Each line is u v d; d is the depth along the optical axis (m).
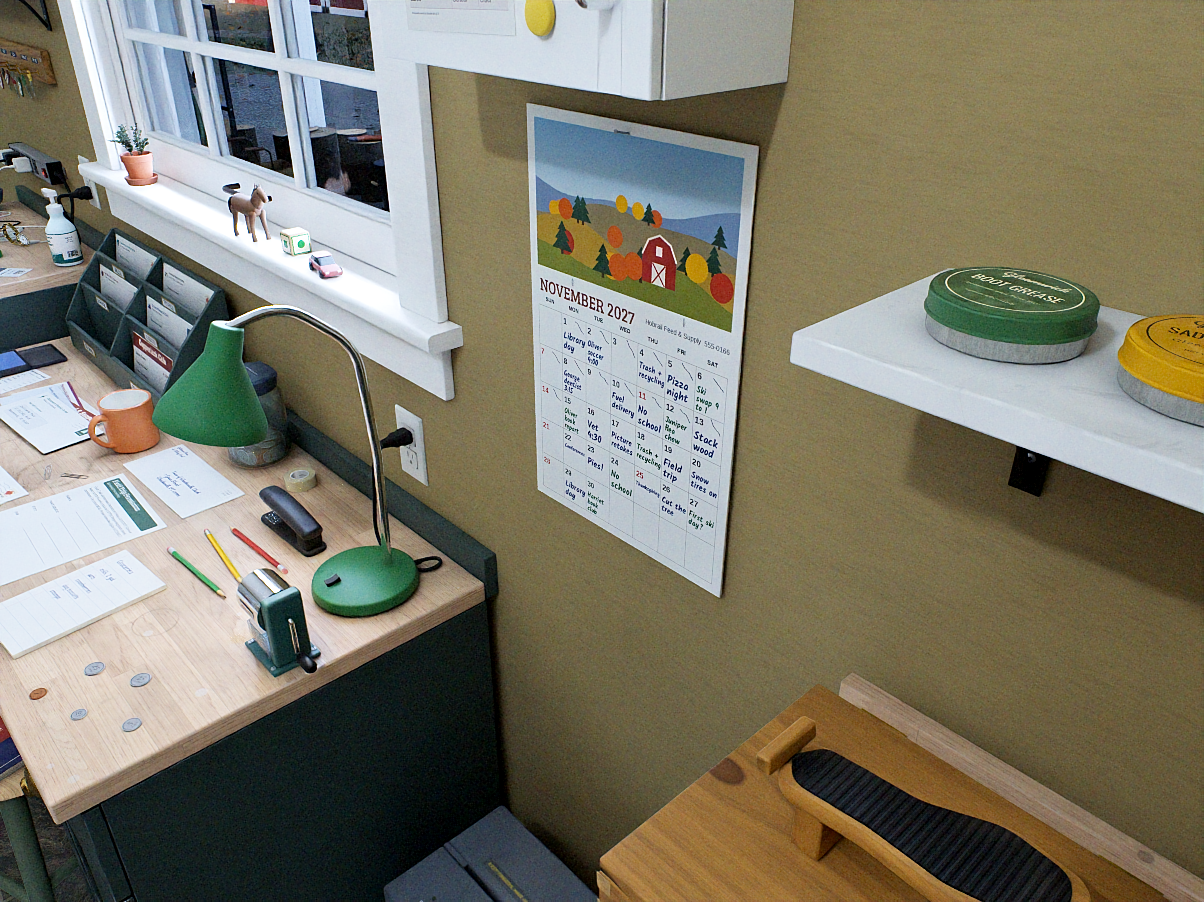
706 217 0.830
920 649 0.821
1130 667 0.683
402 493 1.471
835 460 0.821
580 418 1.063
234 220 1.535
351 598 1.268
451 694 1.371
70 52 1.921
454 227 1.137
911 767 0.671
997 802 0.645
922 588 0.798
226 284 1.756
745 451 0.899
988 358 0.530
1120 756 0.712
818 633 0.908
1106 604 0.680
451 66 0.786
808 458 0.843
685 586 1.036
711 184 0.814
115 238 2.067
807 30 0.704
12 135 2.570
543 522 1.210
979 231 0.658
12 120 2.517
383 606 1.269
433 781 1.414
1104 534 0.664
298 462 1.637
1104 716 0.711
